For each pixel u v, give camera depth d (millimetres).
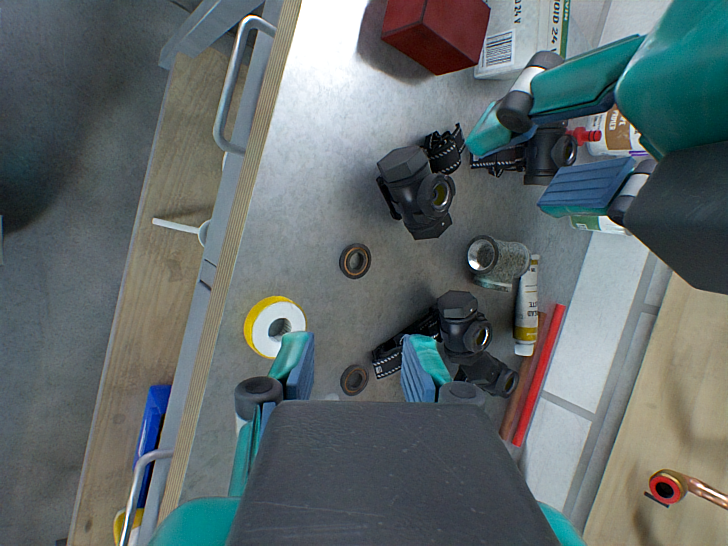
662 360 475
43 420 996
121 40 914
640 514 467
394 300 415
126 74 936
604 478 502
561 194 186
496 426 629
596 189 166
